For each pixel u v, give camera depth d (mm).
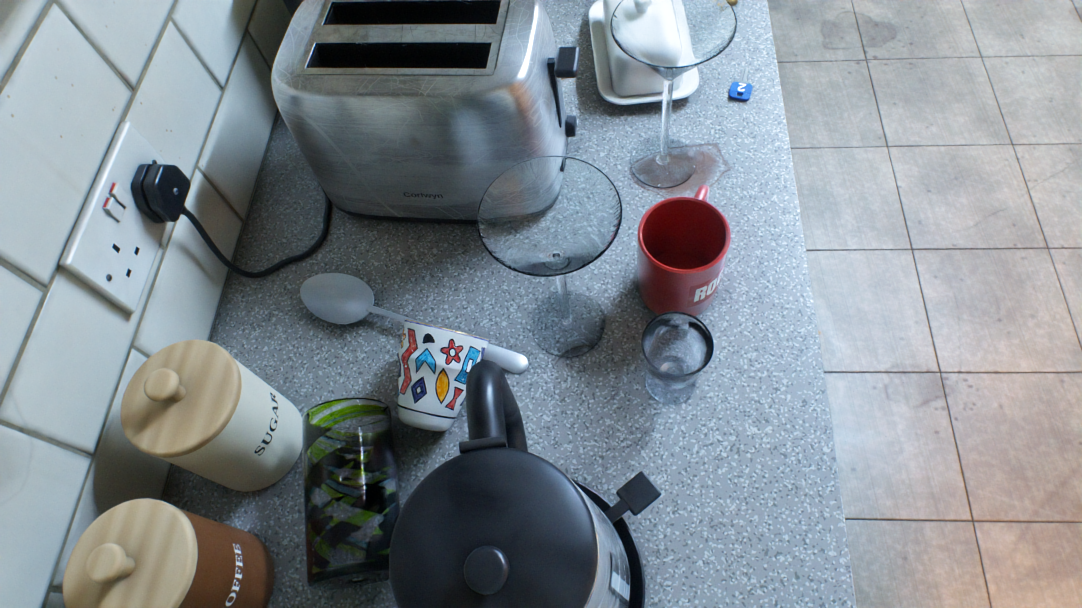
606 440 620
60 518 513
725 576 557
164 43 636
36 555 490
